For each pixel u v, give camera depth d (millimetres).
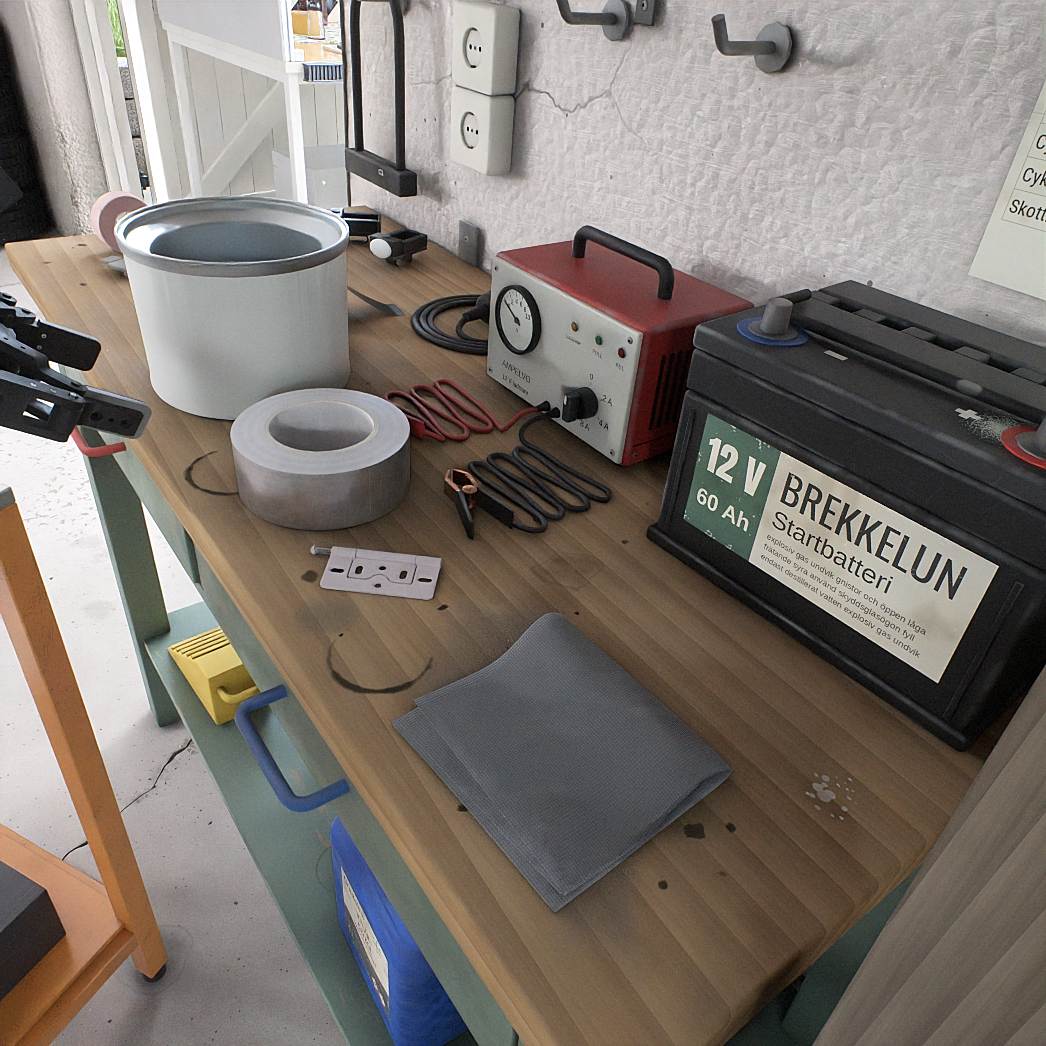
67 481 2081
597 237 708
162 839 1309
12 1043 934
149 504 857
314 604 536
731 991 357
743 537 550
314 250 762
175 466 655
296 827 1107
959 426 432
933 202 608
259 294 659
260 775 1169
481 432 732
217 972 1153
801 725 482
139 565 1290
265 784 1158
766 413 505
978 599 438
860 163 642
